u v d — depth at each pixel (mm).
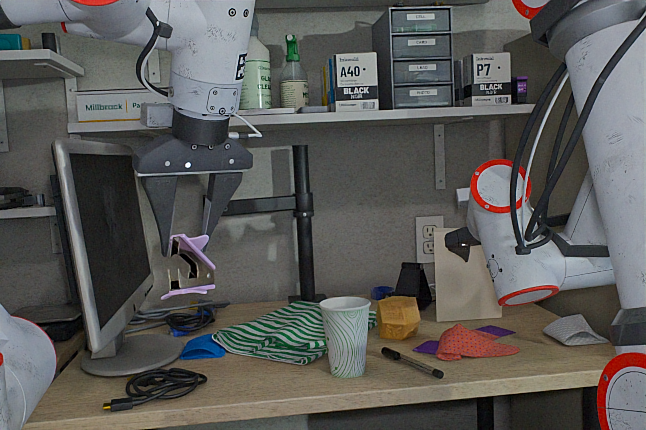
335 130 1447
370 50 1441
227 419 844
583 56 546
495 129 1492
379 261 1487
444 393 877
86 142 920
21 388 599
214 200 745
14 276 1392
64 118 1375
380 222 1479
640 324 485
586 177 779
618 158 516
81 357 1086
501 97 1228
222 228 1437
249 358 1034
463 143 1486
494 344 1030
